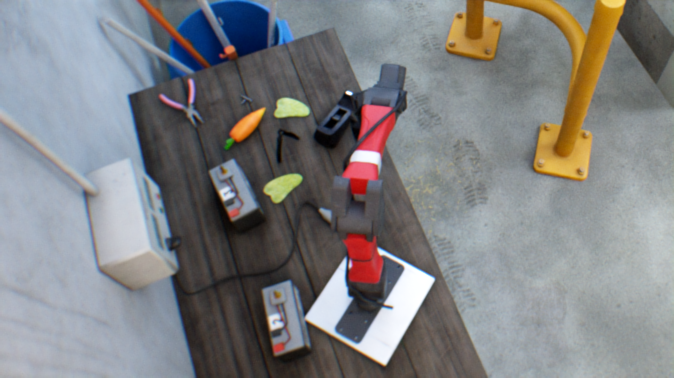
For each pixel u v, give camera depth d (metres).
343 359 1.471
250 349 1.458
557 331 2.372
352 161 1.255
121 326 1.126
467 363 1.497
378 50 2.959
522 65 3.005
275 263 1.571
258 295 1.525
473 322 2.356
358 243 1.287
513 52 3.040
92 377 0.963
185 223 1.597
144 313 1.260
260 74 1.854
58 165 1.071
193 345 1.448
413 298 1.551
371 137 1.296
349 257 1.342
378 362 1.476
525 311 2.398
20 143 1.014
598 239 2.583
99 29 1.731
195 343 1.451
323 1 3.077
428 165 2.675
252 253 1.577
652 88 3.017
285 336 1.397
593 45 2.040
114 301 1.138
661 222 2.654
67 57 1.383
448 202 2.596
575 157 2.737
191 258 1.553
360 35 2.994
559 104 2.910
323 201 1.670
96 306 1.059
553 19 2.705
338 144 1.762
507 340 2.335
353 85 1.869
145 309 1.274
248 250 1.580
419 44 3.004
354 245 1.294
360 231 1.246
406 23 3.062
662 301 2.477
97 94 1.499
